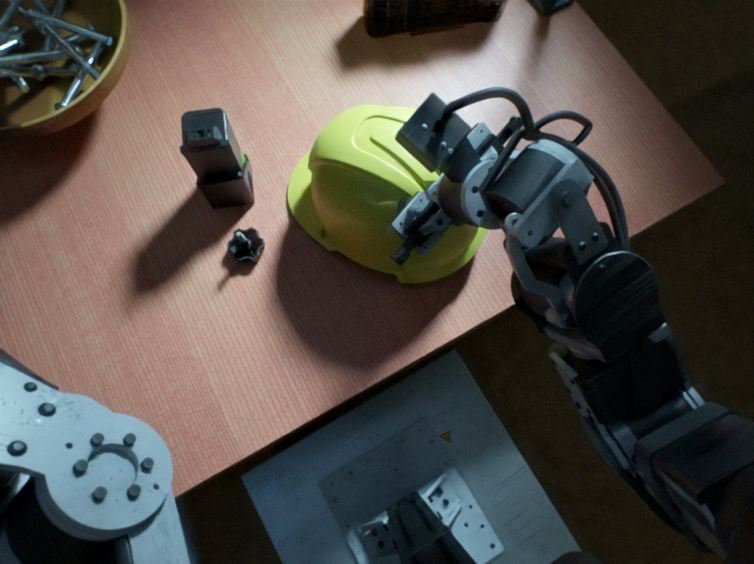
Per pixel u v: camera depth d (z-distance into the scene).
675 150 0.739
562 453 1.312
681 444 0.307
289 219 0.700
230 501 1.270
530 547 0.821
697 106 1.615
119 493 0.221
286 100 0.754
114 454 0.236
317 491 0.841
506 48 0.786
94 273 0.675
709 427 0.307
